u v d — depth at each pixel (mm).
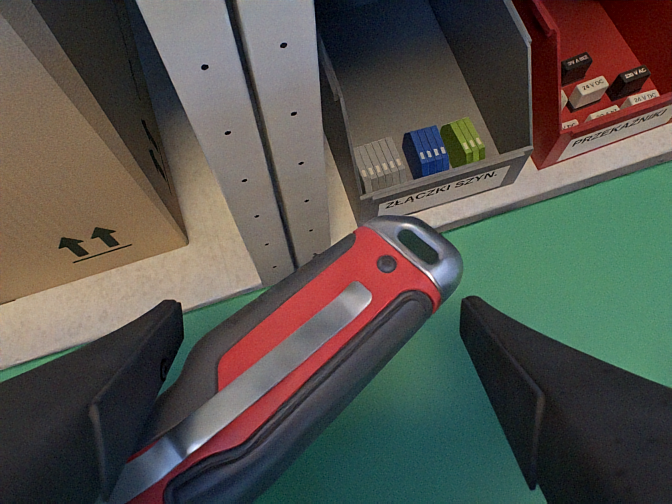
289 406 125
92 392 94
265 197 364
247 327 134
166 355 130
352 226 522
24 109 304
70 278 494
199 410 120
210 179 537
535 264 215
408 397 198
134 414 108
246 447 121
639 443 77
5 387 94
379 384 199
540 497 188
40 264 456
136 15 601
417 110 559
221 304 209
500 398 113
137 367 110
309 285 139
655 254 216
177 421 124
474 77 547
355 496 187
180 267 508
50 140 332
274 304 137
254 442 122
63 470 81
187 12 214
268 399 125
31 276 468
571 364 103
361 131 551
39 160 344
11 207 377
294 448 126
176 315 139
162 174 484
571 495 83
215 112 272
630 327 207
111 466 96
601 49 585
